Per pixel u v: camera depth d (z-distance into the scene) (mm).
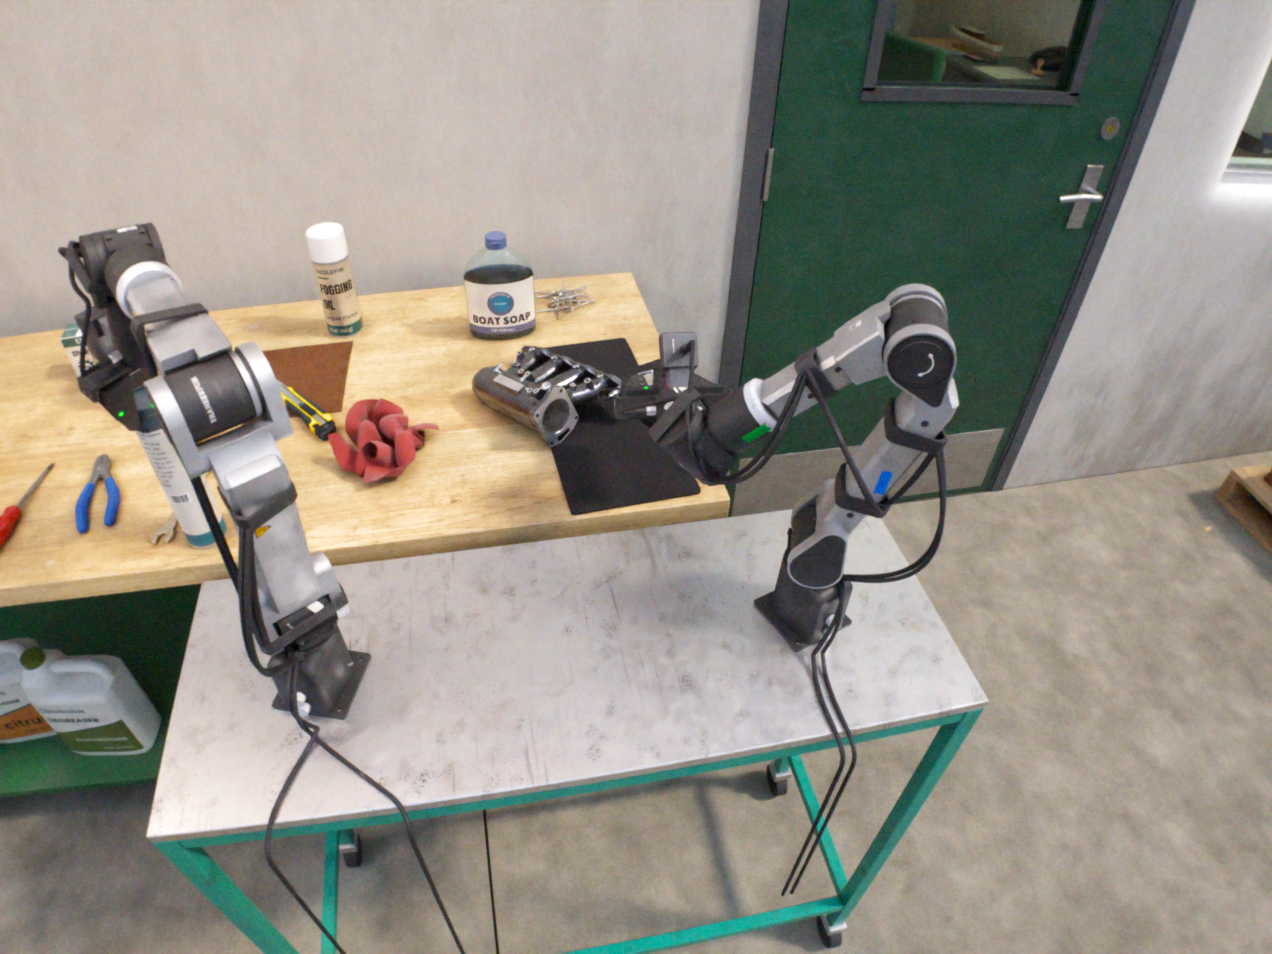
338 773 805
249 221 1460
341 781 799
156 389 572
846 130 1579
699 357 1892
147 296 653
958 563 2222
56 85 1221
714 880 1554
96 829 1571
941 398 696
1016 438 2308
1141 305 2061
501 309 1371
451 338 1421
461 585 1004
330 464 1155
